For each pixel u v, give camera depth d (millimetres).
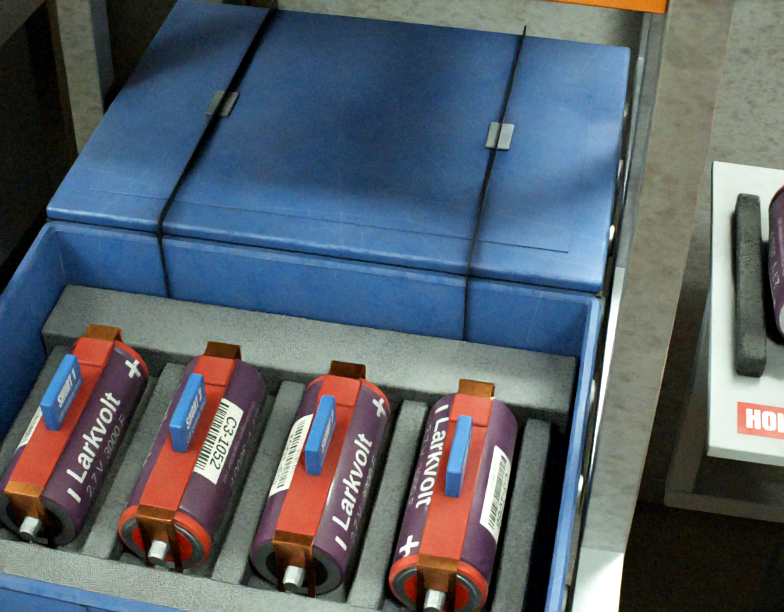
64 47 992
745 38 1252
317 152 957
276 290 915
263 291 919
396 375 882
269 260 896
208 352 853
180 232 902
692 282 1450
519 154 954
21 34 1264
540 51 1056
